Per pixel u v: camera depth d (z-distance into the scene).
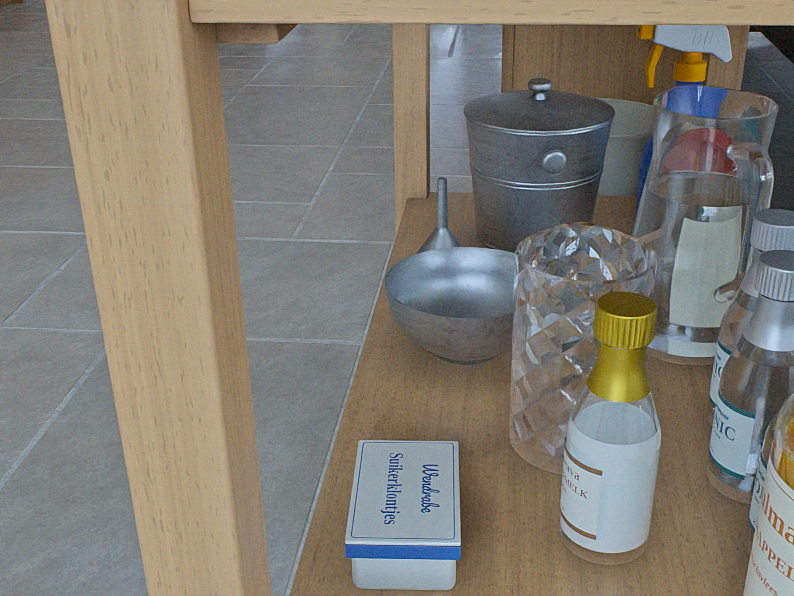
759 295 0.605
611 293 0.557
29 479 1.005
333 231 1.591
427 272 0.880
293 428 1.080
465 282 0.889
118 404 0.345
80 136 0.300
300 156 1.947
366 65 2.650
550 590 0.581
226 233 0.339
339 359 1.216
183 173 0.302
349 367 1.198
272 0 0.286
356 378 0.804
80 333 1.291
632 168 1.229
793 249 0.651
